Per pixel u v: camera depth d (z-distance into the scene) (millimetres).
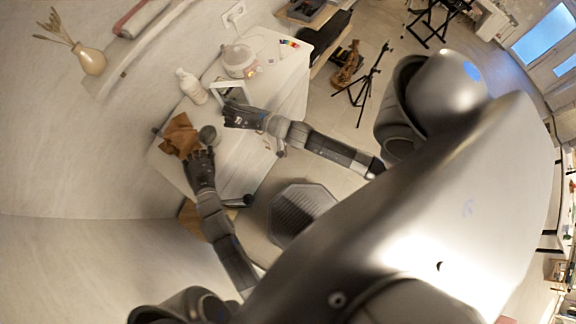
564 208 647
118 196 687
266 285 114
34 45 123
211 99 768
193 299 186
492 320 61
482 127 94
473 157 84
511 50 1820
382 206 91
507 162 82
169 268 717
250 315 96
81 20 213
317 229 125
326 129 1634
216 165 713
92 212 558
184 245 1010
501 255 71
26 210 238
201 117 753
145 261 637
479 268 71
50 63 197
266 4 828
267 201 1537
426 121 155
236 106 530
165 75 623
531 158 82
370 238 81
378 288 73
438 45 1843
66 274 269
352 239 84
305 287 79
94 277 358
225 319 195
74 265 320
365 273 76
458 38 1897
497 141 85
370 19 1914
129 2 305
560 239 594
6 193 154
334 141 486
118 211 718
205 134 725
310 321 72
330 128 1635
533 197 76
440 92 133
